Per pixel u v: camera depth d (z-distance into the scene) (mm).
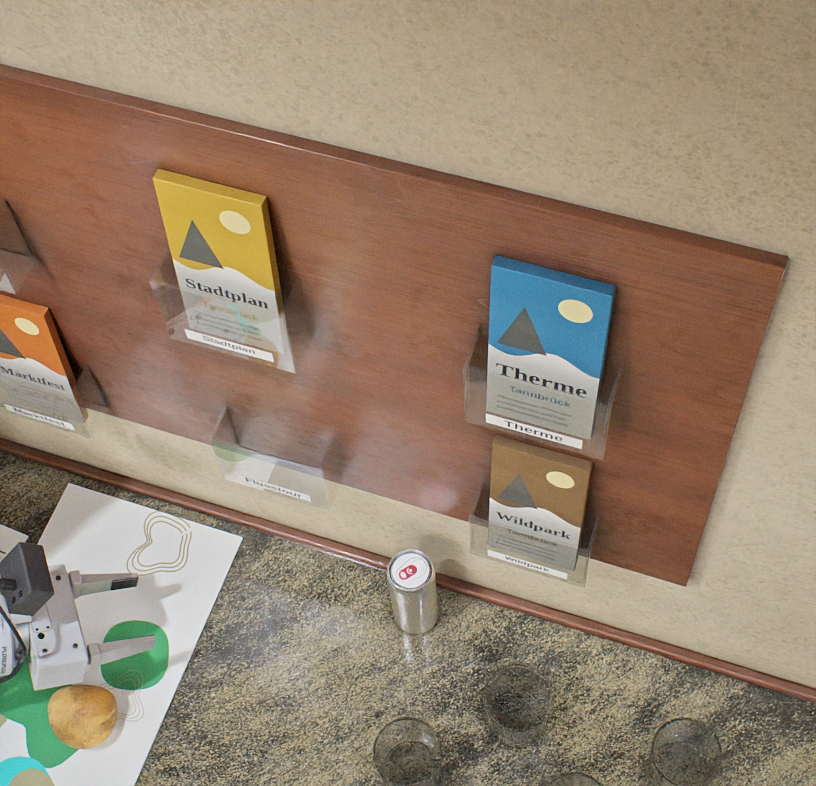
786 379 1175
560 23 916
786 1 838
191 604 1824
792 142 936
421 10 950
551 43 935
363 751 1720
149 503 1902
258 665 1781
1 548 1877
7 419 1887
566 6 902
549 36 930
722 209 1018
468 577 1801
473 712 1736
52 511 1904
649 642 1757
